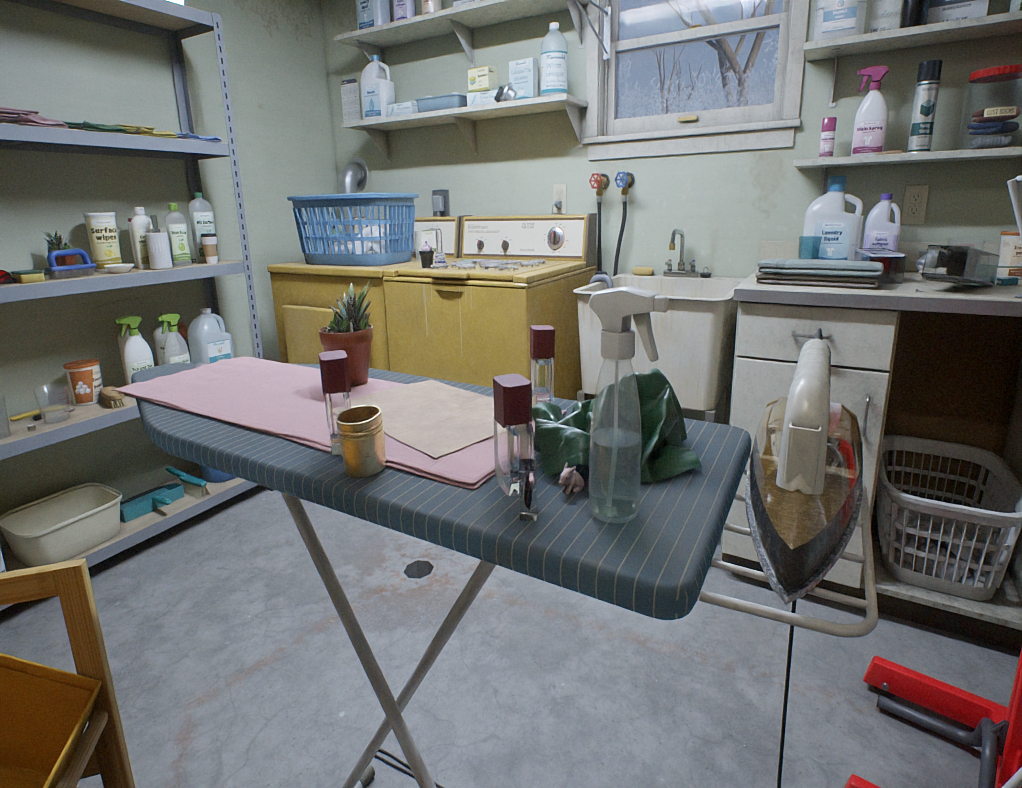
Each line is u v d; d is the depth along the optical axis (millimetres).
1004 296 1501
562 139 2611
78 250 2030
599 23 2421
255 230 2926
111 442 2424
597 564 469
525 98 2572
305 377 1005
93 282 2014
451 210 2999
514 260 2358
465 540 528
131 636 1835
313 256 2569
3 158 2024
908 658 1669
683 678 1619
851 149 2068
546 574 489
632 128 2513
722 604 453
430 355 2255
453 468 635
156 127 2460
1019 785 845
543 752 1410
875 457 1702
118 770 744
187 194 2605
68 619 685
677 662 1676
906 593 1756
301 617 1902
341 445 625
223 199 2758
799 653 1698
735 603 449
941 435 2102
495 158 2805
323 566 907
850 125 2054
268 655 1742
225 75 2360
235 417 813
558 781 1338
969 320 1990
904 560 1888
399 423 772
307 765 1392
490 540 515
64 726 705
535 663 1686
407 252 2585
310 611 1929
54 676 688
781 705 1525
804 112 2117
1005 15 1652
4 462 2110
